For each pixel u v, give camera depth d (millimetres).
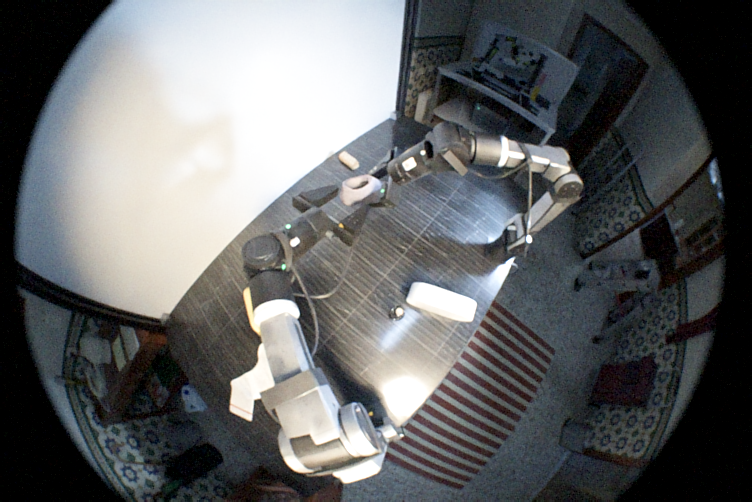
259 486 450
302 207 375
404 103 882
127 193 252
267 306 213
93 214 177
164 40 119
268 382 478
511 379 1046
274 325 212
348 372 506
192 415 862
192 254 533
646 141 518
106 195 198
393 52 613
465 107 1905
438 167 324
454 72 1286
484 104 1545
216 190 494
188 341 504
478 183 774
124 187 238
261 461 358
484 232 682
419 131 900
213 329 532
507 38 850
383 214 704
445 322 562
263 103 435
